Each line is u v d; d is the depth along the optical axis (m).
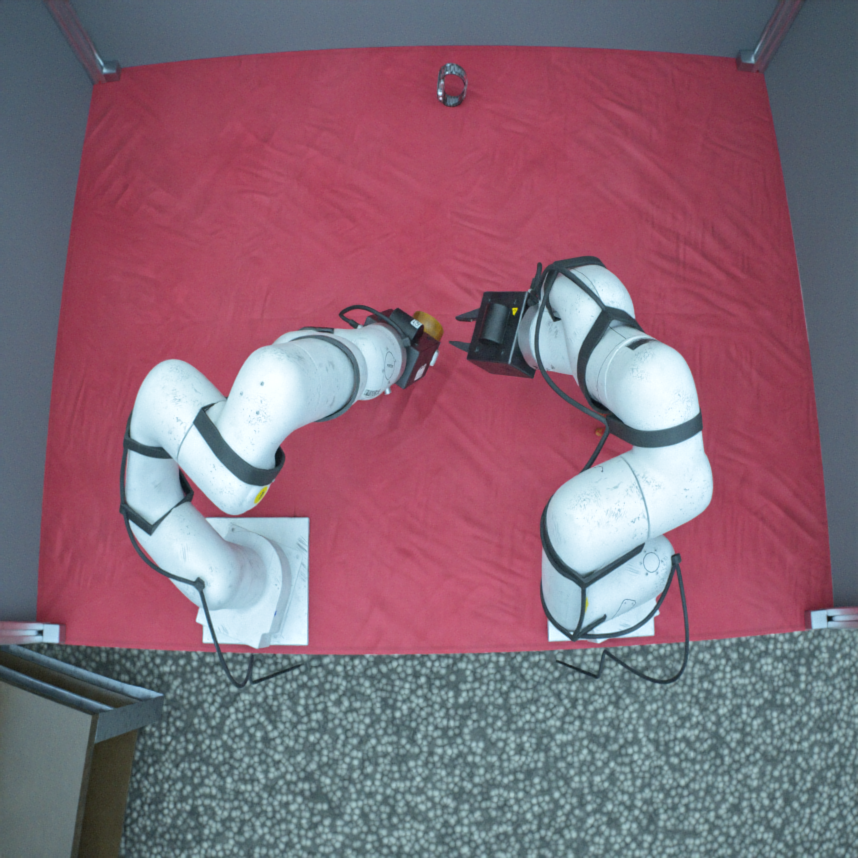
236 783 1.762
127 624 1.109
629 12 1.233
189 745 1.780
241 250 1.239
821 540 1.138
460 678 1.822
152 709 1.716
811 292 1.191
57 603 1.114
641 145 1.284
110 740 1.627
